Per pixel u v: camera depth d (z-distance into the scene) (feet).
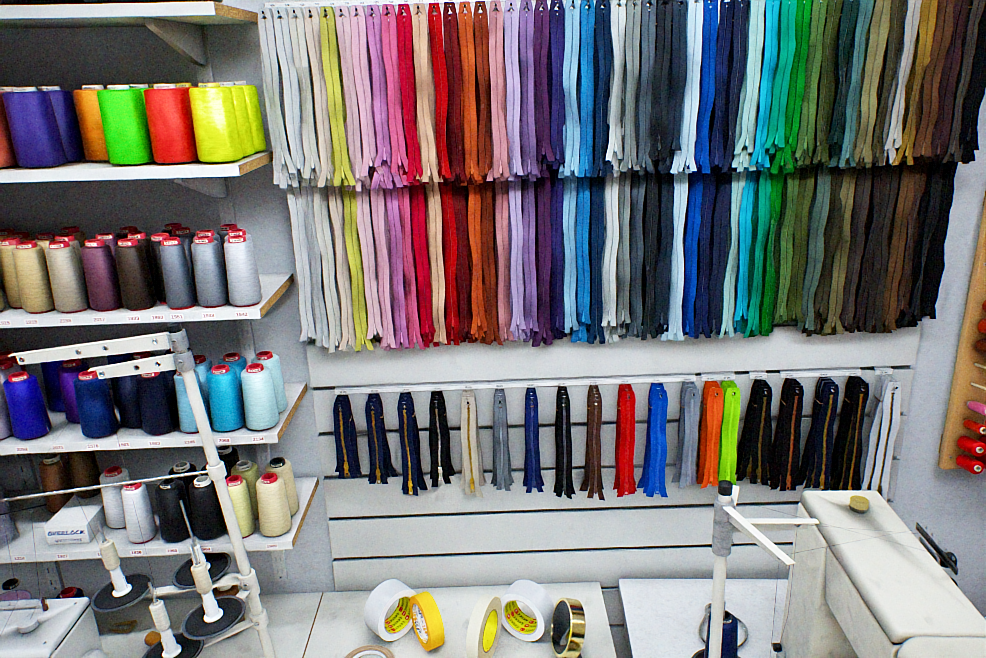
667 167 4.568
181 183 4.143
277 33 4.272
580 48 4.347
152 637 5.230
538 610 5.027
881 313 4.942
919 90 4.444
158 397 4.431
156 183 4.799
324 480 5.436
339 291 4.922
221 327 5.114
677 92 4.401
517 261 4.817
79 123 4.176
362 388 5.201
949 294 5.100
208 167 3.965
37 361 4.125
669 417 5.307
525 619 5.286
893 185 4.697
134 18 3.855
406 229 4.737
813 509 4.299
